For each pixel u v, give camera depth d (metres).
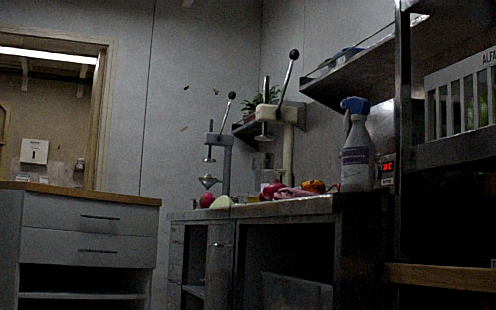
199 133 4.582
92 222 3.015
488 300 1.444
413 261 1.575
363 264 1.540
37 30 4.466
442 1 1.646
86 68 6.768
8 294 2.699
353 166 1.640
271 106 2.847
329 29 3.599
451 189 1.777
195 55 4.729
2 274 2.767
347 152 1.665
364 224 1.569
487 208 1.669
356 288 1.519
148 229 3.245
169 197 4.403
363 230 1.564
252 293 2.357
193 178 4.483
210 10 4.853
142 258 3.183
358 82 2.957
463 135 1.346
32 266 3.376
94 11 4.618
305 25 3.985
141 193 4.360
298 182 3.738
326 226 2.505
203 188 4.481
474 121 1.398
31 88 7.314
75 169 7.036
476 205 1.663
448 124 1.498
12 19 4.443
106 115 4.436
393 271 1.483
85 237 2.969
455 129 1.675
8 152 7.048
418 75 2.595
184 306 3.300
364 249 1.551
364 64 2.659
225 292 2.482
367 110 1.695
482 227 1.651
